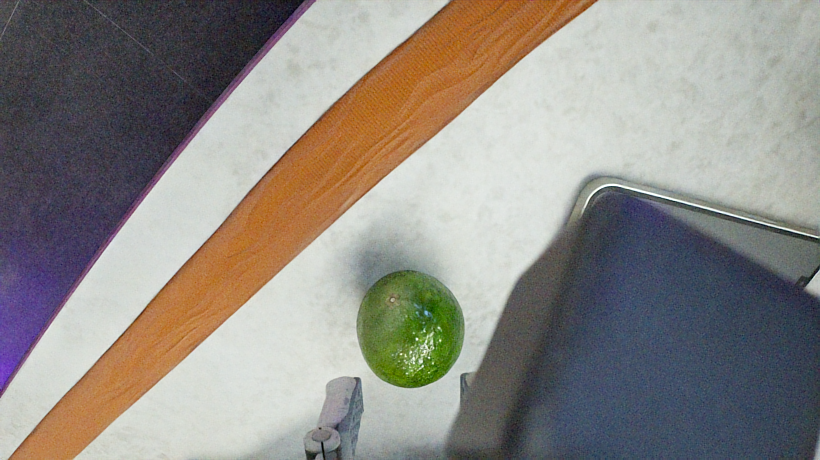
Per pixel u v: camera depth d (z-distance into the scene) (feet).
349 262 0.826
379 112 0.636
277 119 0.674
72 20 2.133
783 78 0.540
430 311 0.710
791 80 0.540
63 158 2.644
